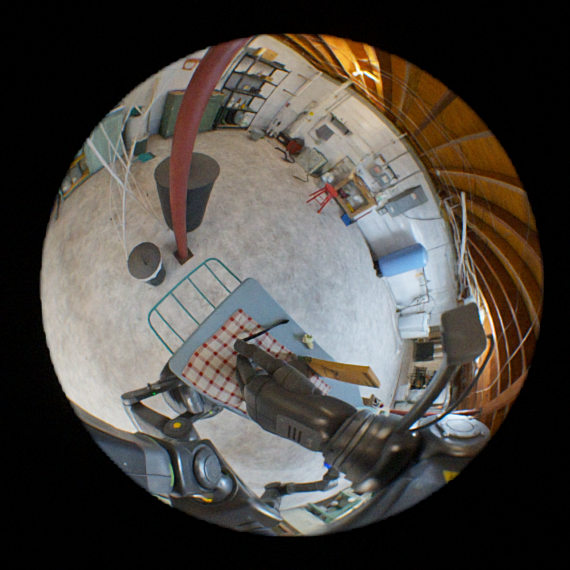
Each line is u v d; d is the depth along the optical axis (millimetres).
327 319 1867
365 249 3326
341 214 3009
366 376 294
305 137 2400
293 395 94
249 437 867
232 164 1520
